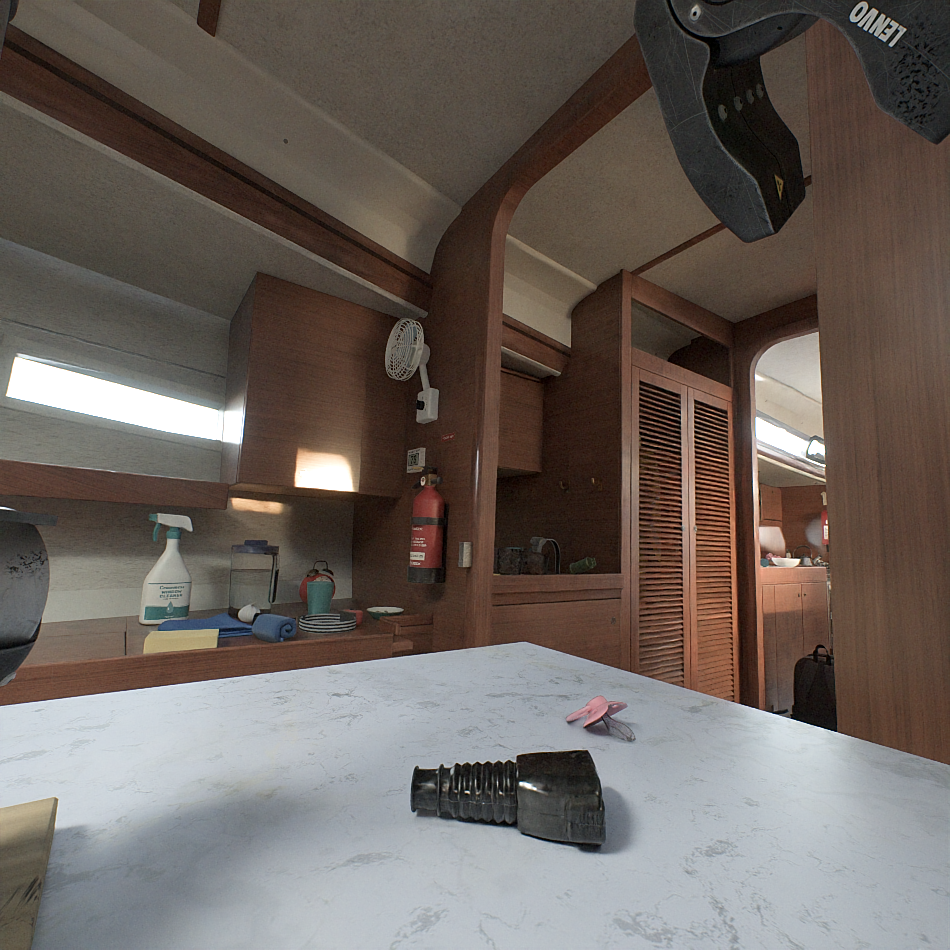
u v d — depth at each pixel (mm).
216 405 1611
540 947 179
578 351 1949
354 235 1342
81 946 172
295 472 1374
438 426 1432
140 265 1382
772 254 1719
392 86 1071
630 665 1651
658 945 182
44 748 319
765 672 2739
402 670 537
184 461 1472
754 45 189
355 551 1842
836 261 566
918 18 157
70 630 1086
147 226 1199
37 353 1270
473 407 1292
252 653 925
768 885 218
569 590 1486
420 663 569
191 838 234
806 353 2620
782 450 3495
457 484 1316
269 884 205
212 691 443
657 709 444
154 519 1208
